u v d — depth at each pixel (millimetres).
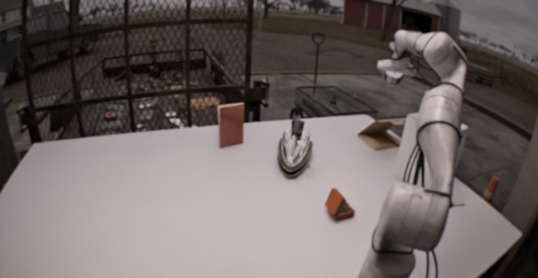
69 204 780
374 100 4637
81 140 1196
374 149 1269
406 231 356
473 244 695
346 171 1096
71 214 739
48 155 1039
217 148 1213
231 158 1145
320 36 13779
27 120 1310
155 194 897
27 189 796
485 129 3861
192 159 1119
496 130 3876
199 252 694
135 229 738
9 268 463
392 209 368
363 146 1300
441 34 551
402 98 4930
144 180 962
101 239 676
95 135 1944
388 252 383
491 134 3678
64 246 614
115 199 845
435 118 442
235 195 930
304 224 819
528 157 1067
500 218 790
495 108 5265
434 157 425
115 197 855
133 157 1098
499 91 7512
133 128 1608
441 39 541
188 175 1015
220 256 689
